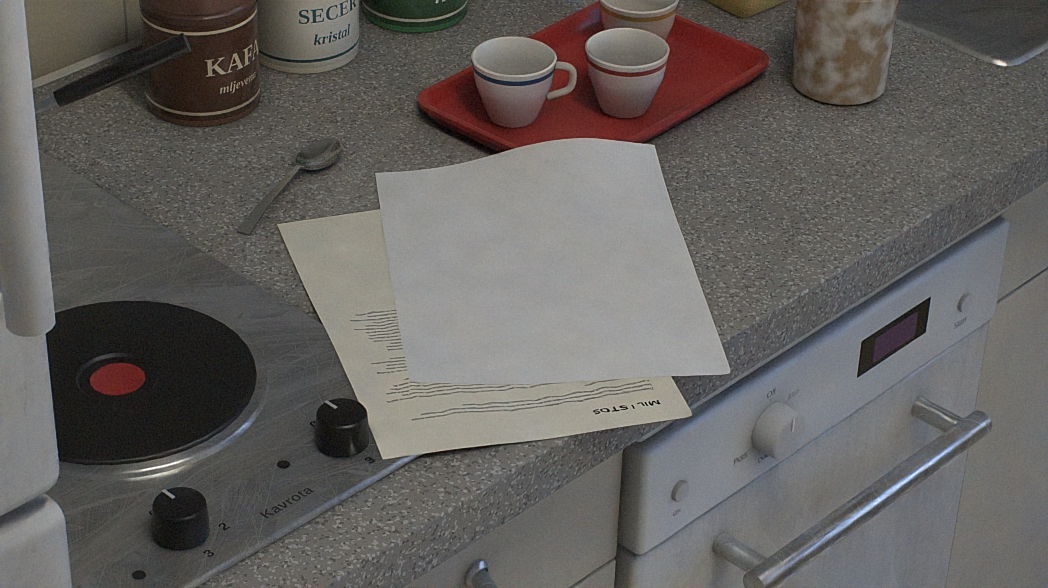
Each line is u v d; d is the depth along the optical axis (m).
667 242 1.721
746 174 1.806
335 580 1.405
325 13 1.892
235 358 1.564
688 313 1.646
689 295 1.665
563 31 1.967
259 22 1.907
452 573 1.567
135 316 1.601
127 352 1.566
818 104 1.900
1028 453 2.185
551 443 1.520
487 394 1.556
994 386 2.070
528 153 1.786
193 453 1.484
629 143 1.803
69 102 1.614
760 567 1.754
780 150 1.837
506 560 1.608
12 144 0.990
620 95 1.843
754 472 1.780
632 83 1.834
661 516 1.705
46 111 1.857
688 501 1.724
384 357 1.583
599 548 1.692
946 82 1.937
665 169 1.809
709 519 1.767
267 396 1.543
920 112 1.894
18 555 1.182
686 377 1.603
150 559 1.405
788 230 1.741
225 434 1.501
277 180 1.780
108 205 1.733
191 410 1.515
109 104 1.869
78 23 1.898
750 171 1.810
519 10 2.022
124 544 1.416
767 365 1.745
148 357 1.562
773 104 1.898
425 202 1.756
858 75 1.880
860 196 1.784
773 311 1.653
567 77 1.921
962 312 1.918
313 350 1.588
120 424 1.501
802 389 1.781
